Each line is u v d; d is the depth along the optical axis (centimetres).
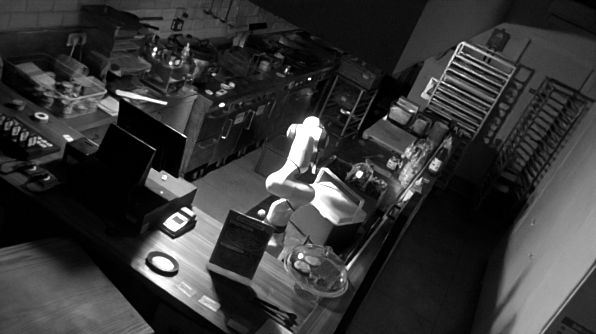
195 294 232.8
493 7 416.3
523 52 641.0
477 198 672.1
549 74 645.0
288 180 276.5
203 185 498.5
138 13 415.9
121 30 355.9
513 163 691.3
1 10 310.1
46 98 323.1
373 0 192.1
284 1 205.0
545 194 473.0
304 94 609.1
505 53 646.2
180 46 431.2
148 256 239.7
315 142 292.1
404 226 178.9
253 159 580.4
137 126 257.3
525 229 469.7
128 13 393.7
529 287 346.8
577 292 260.2
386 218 335.3
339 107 730.8
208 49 438.2
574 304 262.3
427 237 580.9
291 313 241.8
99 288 222.0
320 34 202.9
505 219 697.5
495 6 427.2
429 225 607.4
